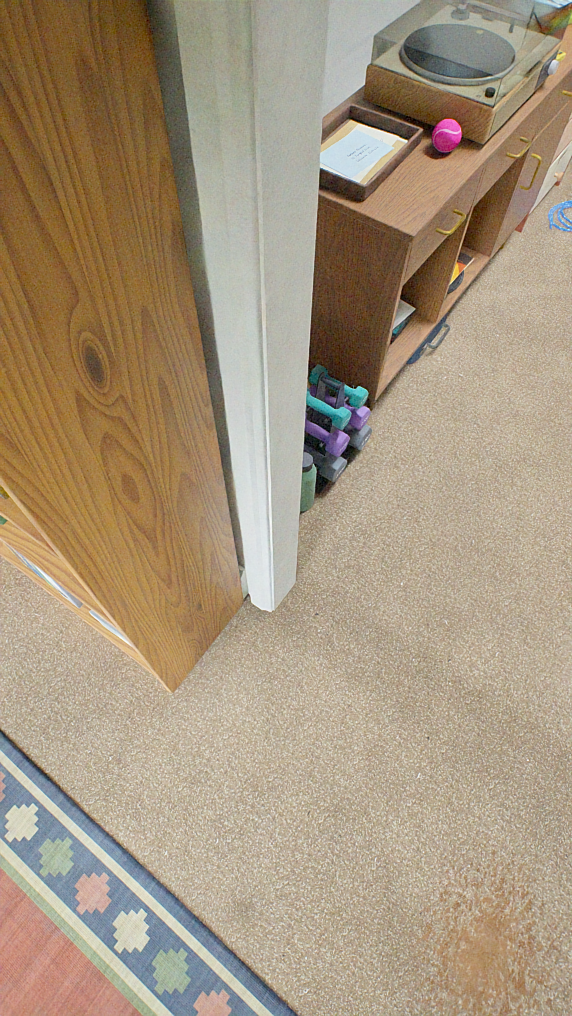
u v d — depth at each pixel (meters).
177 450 0.829
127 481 0.760
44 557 1.136
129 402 0.674
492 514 1.728
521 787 1.369
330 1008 1.167
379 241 1.312
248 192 0.537
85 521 0.727
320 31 0.491
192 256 0.670
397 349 1.822
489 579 1.626
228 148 0.508
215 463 0.959
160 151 0.519
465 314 2.140
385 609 1.579
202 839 1.308
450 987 1.185
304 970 1.196
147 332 0.635
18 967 1.187
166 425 0.769
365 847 1.304
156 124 0.500
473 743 1.415
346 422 1.558
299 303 0.727
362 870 1.283
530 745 1.414
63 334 0.535
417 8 1.624
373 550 1.665
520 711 1.453
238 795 1.352
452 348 2.056
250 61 0.449
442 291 1.774
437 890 1.266
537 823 1.332
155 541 0.923
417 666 1.504
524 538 1.691
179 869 1.279
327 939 1.221
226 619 1.518
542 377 1.995
